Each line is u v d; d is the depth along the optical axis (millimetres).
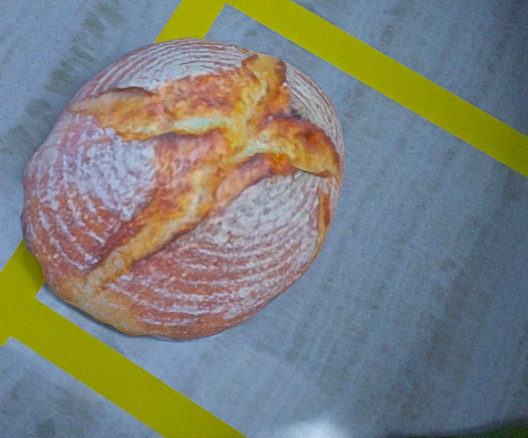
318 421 665
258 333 680
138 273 607
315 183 623
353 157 728
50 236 630
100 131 626
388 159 730
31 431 645
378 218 715
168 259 599
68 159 632
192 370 668
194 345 673
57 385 656
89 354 664
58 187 629
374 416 669
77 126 642
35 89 722
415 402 675
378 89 747
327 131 644
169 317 618
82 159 624
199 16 753
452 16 774
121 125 622
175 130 608
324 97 673
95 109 641
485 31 772
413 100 747
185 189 596
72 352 664
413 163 731
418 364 683
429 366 684
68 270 628
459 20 773
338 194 657
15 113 714
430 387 679
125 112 628
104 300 628
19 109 715
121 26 744
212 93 621
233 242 599
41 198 637
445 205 723
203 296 609
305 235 624
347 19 764
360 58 754
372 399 673
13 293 672
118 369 663
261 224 603
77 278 628
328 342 682
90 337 668
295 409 666
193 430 655
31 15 740
